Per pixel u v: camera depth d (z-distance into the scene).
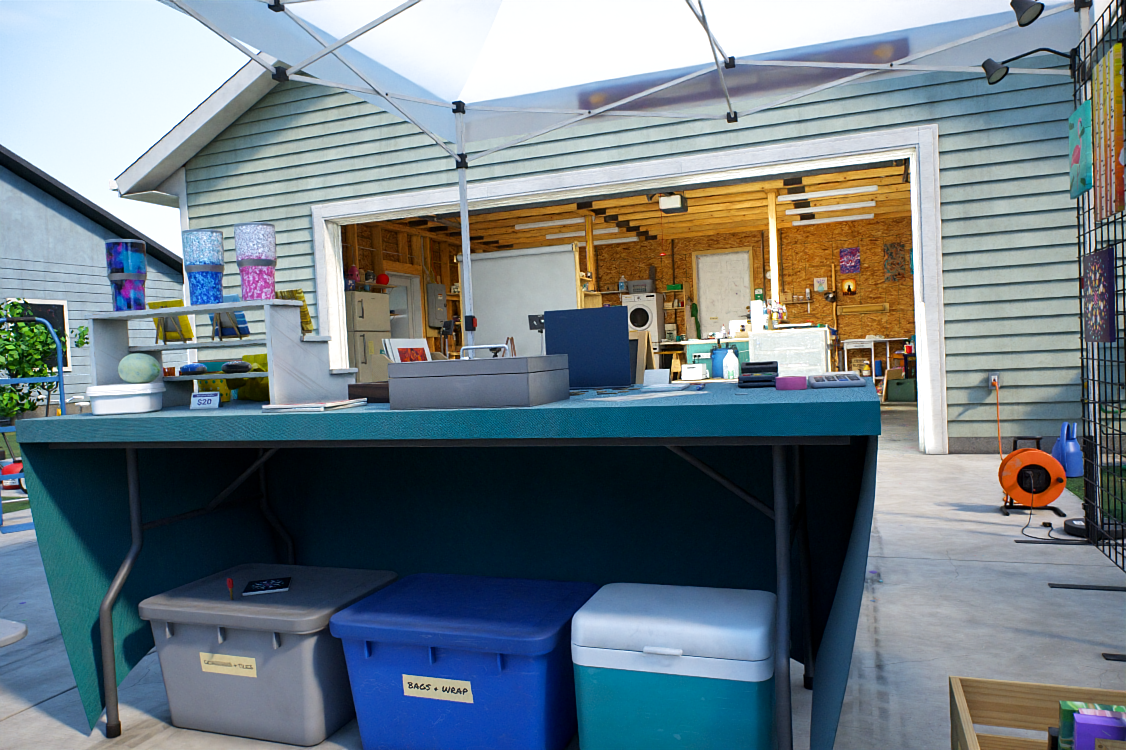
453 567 2.289
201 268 1.818
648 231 13.436
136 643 1.971
